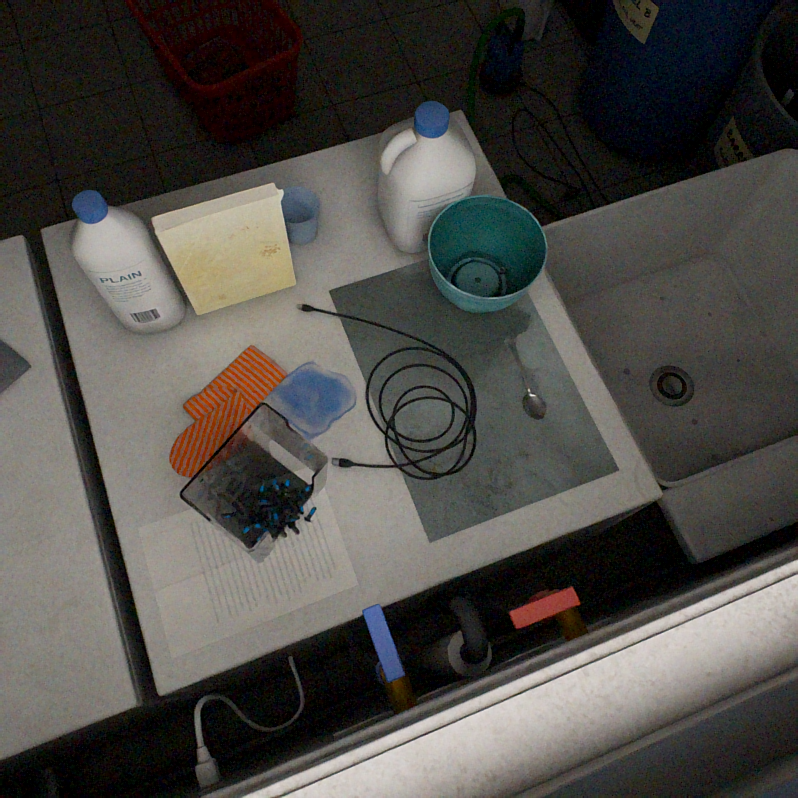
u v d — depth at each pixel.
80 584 0.879
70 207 2.206
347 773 0.522
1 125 2.308
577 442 0.967
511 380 0.997
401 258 1.063
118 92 2.372
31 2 2.499
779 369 1.486
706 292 1.546
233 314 1.019
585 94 2.348
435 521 0.921
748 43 1.876
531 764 0.529
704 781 0.500
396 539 0.912
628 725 0.541
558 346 1.020
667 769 0.502
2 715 0.824
